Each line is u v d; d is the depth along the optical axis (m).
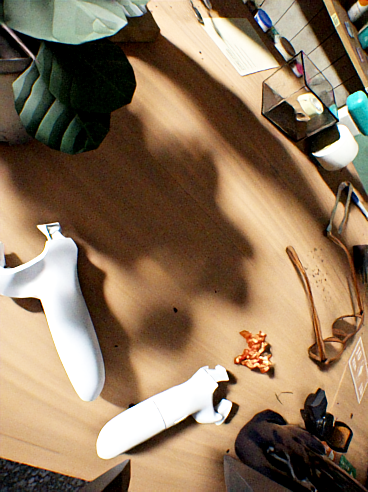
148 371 0.163
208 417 0.161
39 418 0.116
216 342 0.199
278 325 0.245
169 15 0.221
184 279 0.190
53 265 0.120
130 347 0.158
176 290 0.185
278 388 0.236
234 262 0.220
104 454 0.116
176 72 0.214
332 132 0.300
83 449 0.126
